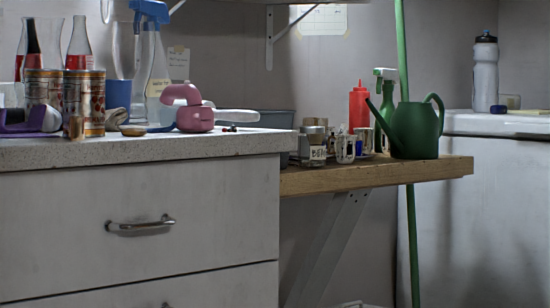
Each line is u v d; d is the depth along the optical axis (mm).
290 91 3368
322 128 2859
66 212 2001
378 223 3696
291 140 2368
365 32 3603
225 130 2290
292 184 2768
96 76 2104
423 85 3835
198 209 2228
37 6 2716
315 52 3438
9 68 2668
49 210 1974
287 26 3247
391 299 3765
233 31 3189
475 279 3558
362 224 3637
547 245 3403
